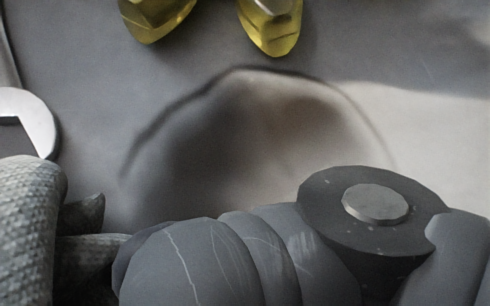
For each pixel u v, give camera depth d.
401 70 0.215
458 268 0.055
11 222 0.136
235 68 0.218
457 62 0.215
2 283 0.125
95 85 0.218
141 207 0.199
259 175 0.202
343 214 0.059
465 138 0.204
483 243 0.057
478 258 0.056
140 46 0.224
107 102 0.215
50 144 0.204
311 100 0.211
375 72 0.215
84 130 0.211
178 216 0.197
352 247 0.055
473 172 0.199
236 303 0.052
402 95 0.211
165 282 0.053
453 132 0.205
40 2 0.233
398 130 0.206
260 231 0.057
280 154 0.204
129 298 0.054
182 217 0.197
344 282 0.056
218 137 0.207
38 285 0.128
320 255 0.056
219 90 0.215
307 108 0.210
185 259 0.053
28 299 0.124
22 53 0.224
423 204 0.062
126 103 0.215
